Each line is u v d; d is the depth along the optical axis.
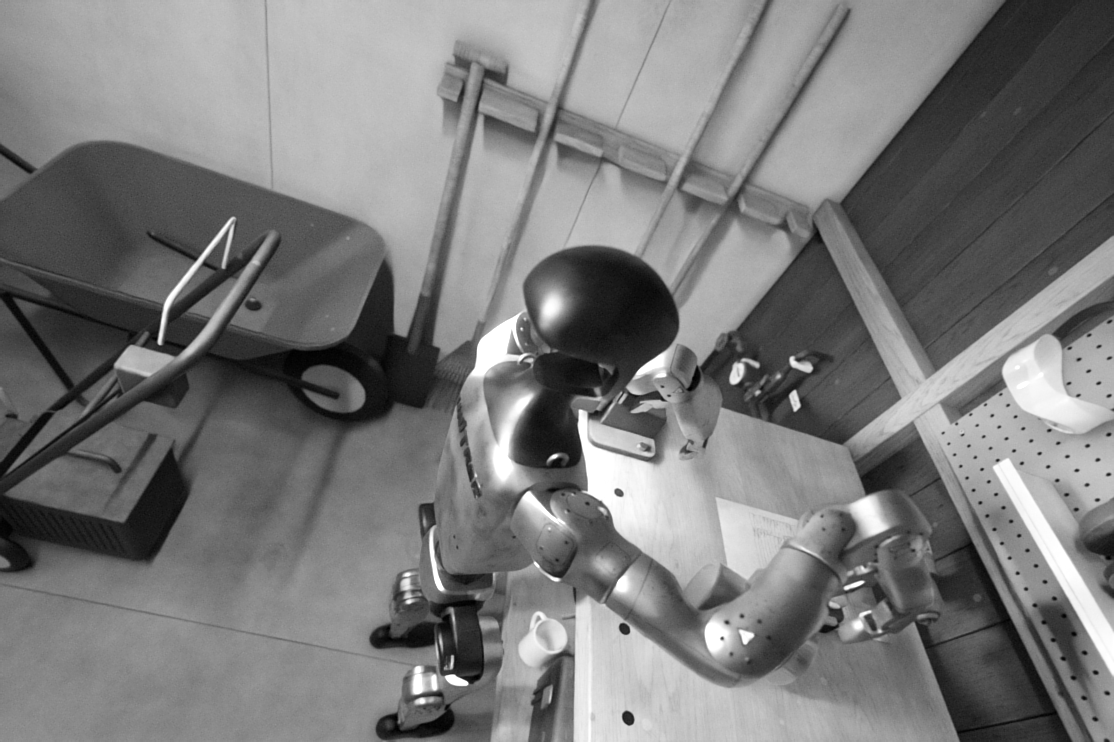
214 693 1.341
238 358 1.479
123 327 1.429
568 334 0.450
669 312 0.469
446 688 1.012
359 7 1.279
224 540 1.562
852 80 1.295
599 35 1.276
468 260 1.768
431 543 0.887
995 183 1.076
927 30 1.211
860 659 0.864
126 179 1.562
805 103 1.340
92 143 1.493
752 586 0.491
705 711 0.733
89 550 1.368
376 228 1.712
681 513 0.928
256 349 1.386
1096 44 0.957
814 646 0.721
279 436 1.811
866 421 1.233
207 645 1.397
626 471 0.946
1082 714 0.688
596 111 1.399
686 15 1.231
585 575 0.520
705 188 1.431
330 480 1.774
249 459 1.730
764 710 0.761
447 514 0.735
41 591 1.356
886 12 1.194
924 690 0.867
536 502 0.545
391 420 1.990
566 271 0.447
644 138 1.437
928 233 1.201
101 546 1.342
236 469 1.698
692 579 0.821
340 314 1.454
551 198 1.584
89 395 1.692
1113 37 0.936
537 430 0.564
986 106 1.141
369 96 1.423
